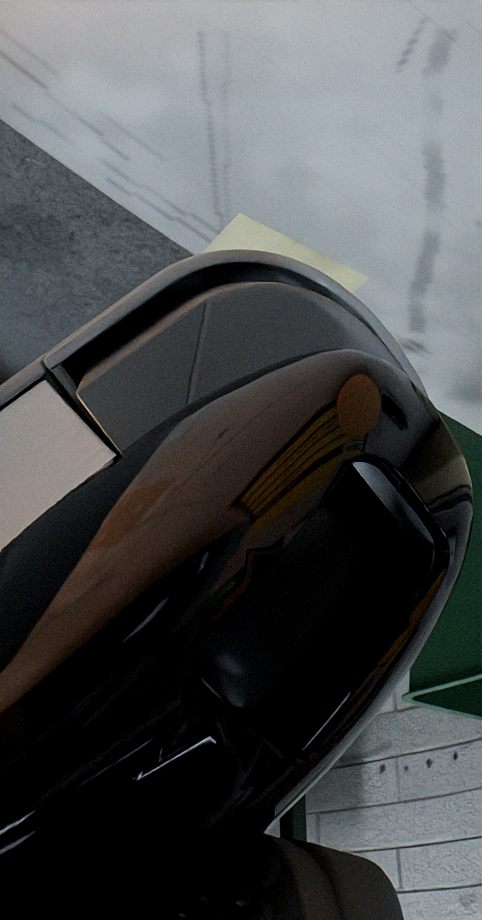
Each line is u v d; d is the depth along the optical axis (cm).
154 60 26.5
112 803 5.5
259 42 26.3
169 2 25.3
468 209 30.9
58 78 26.6
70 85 26.8
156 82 27.0
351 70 27.1
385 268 32.4
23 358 164.3
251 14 25.7
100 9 25.2
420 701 140.2
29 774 5.4
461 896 139.9
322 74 27.1
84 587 7.0
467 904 137.9
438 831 153.6
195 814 5.8
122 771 5.6
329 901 5.6
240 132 28.3
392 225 31.1
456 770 161.4
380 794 167.4
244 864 6.3
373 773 172.1
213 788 5.9
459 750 164.3
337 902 5.6
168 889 5.4
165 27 25.8
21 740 5.6
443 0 25.8
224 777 6.0
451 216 31.0
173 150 28.6
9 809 5.1
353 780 173.7
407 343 35.2
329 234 31.3
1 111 27.2
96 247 146.0
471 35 26.5
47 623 6.6
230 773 6.1
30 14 25.1
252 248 31.4
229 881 6.3
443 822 154.5
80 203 139.8
